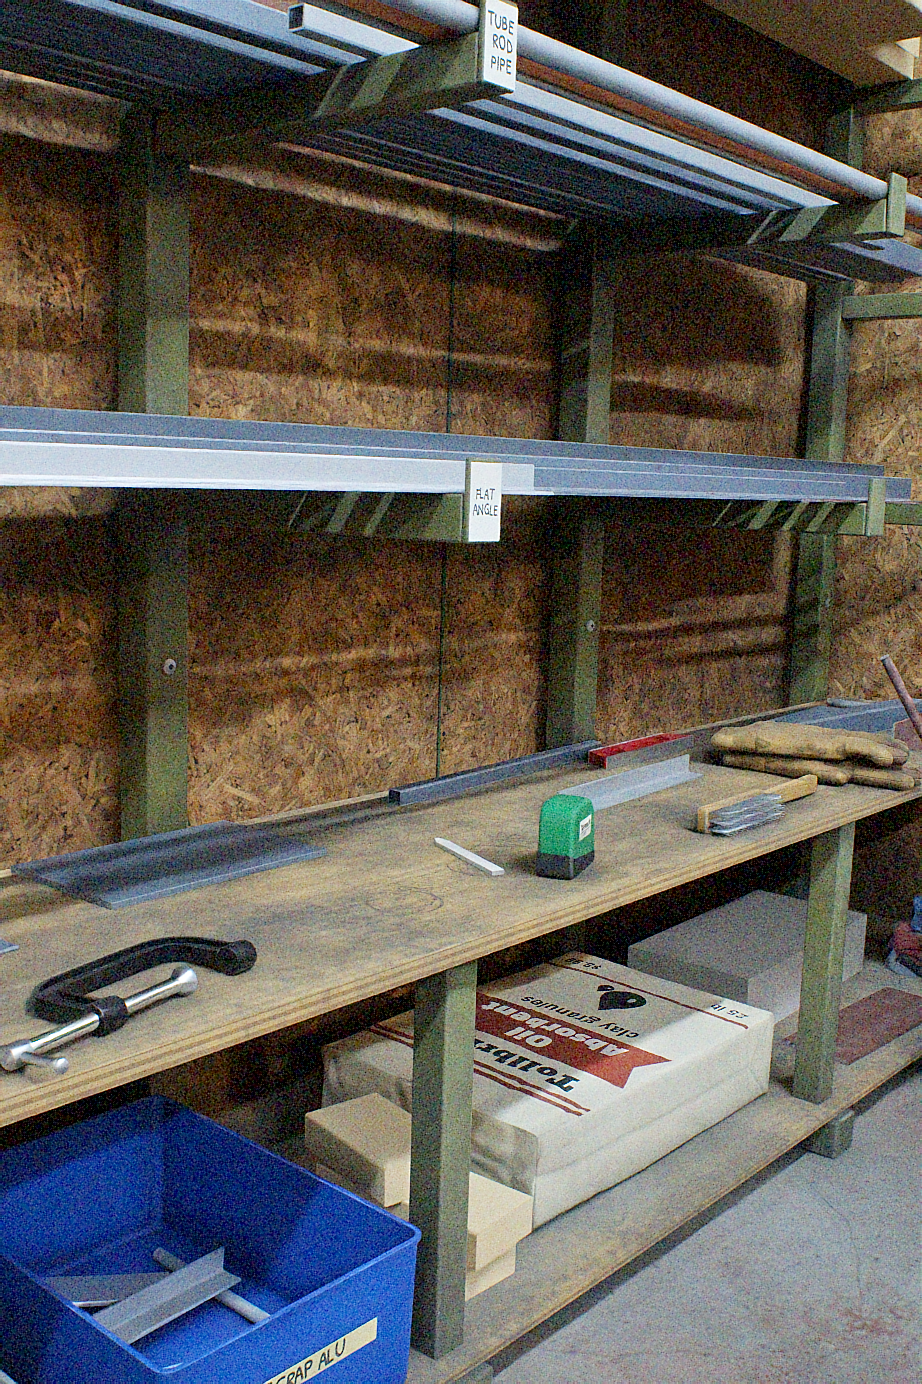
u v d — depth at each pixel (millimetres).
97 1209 1304
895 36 1968
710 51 2036
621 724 2084
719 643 2269
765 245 1629
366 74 1073
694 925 2078
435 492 1051
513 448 1489
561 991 1733
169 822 1378
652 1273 1417
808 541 2371
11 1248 1236
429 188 1634
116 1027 885
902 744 1745
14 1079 812
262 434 1228
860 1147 1705
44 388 1289
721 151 1348
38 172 1254
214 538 1464
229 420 1198
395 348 1627
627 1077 1487
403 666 1709
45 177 1260
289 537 1542
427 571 1719
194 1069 1538
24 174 1244
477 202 1700
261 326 1473
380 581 1659
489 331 1747
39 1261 1260
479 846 1372
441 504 1065
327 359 1550
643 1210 1425
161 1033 888
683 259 2051
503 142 1329
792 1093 1706
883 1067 1799
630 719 2101
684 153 1382
